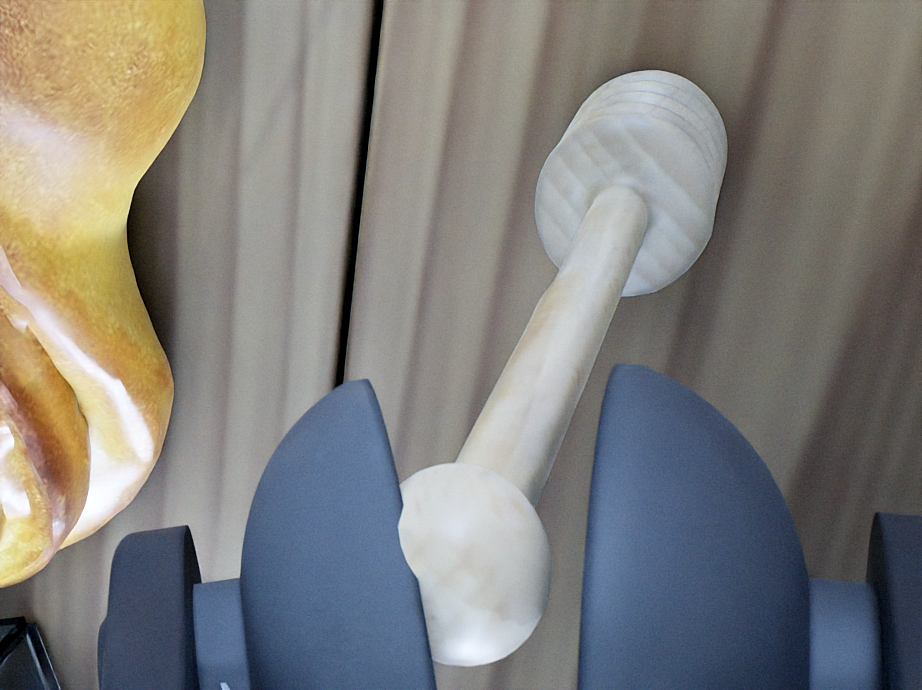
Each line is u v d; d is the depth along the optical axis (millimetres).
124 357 197
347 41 181
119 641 87
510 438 91
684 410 82
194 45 178
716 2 153
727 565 75
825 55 148
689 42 156
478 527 78
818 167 153
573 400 101
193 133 200
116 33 171
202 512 224
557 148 146
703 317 166
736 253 161
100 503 220
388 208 185
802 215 155
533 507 89
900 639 70
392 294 189
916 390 155
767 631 74
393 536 80
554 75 166
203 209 203
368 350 195
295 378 204
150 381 202
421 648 77
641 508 76
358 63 181
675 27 156
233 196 199
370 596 79
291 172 192
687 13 155
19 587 257
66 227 185
